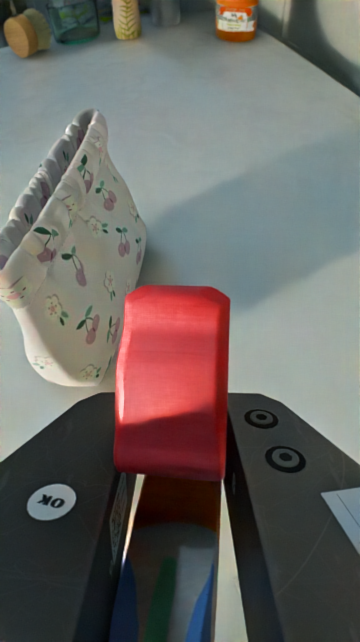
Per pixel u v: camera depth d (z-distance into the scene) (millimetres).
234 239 260
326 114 357
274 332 216
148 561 69
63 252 153
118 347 215
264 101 374
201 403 61
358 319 219
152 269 247
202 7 896
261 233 262
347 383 197
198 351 63
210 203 282
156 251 256
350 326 217
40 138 350
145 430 64
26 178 312
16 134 358
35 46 475
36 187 144
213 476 62
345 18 462
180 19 554
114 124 356
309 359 206
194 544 73
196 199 286
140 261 237
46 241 133
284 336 215
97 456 68
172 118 358
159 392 62
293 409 190
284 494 58
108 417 82
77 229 162
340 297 229
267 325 219
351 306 225
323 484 60
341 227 263
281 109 363
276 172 302
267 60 440
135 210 217
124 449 64
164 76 418
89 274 170
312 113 358
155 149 327
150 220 274
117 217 195
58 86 419
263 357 208
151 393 62
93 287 173
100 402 89
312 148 321
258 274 241
